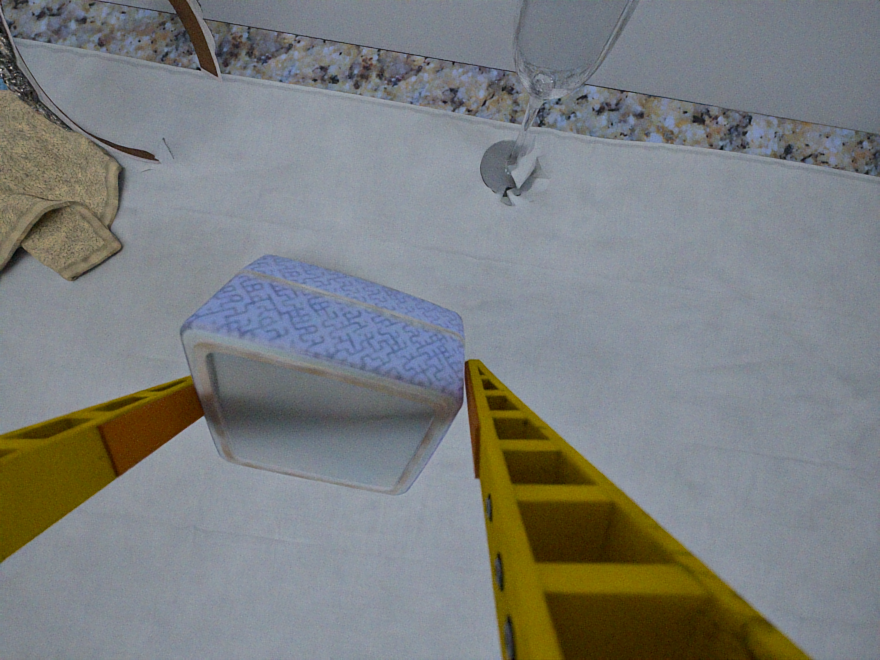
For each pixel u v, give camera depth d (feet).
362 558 0.916
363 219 0.969
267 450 0.323
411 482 0.350
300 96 0.985
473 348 0.955
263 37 0.995
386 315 0.277
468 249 0.971
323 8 0.905
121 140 0.963
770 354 0.975
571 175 0.991
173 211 0.956
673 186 0.997
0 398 0.917
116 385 0.926
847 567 0.946
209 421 0.289
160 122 0.970
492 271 0.960
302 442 0.307
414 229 0.971
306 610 0.905
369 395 0.250
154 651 0.887
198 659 0.889
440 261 0.963
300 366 0.225
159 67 0.980
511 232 0.976
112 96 0.971
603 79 0.985
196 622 0.893
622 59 0.916
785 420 0.965
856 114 0.969
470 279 0.962
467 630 0.912
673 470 0.949
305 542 0.914
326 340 0.232
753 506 0.949
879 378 0.979
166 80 0.978
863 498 0.958
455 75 1.003
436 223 0.973
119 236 0.949
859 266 0.996
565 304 0.969
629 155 0.999
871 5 0.713
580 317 0.968
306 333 0.231
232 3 0.931
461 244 0.971
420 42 0.959
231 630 0.897
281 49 0.994
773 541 0.945
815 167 1.011
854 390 0.975
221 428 0.290
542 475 0.165
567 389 0.955
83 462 0.190
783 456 0.959
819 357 0.978
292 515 0.918
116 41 0.984
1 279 0.935
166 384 0.267
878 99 0.915
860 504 0.957
